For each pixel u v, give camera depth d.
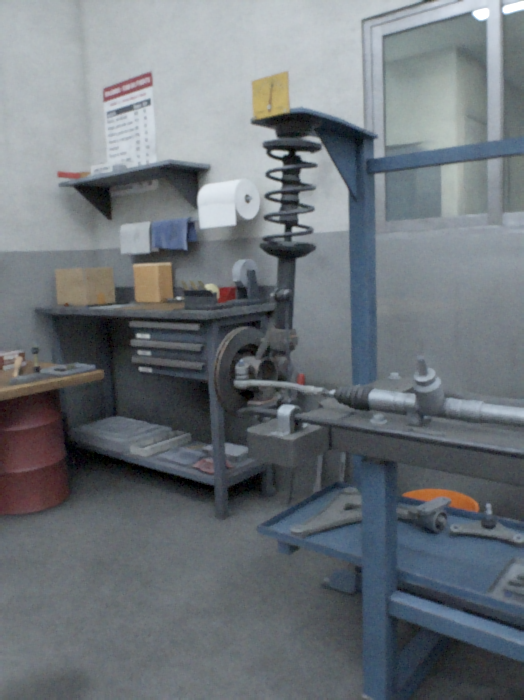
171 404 3.286
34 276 3.228
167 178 2.792
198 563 2.196
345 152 1.689
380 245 2.360
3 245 3.080
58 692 1.534
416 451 1.174
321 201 2.502
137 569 2.167
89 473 3.214
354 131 1.635
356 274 1.793
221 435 2.531
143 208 3.207
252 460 2.793
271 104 1.422
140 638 1.756
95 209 3.471
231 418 3.012
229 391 1.651
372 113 2.321
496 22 1.988
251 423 2.930
